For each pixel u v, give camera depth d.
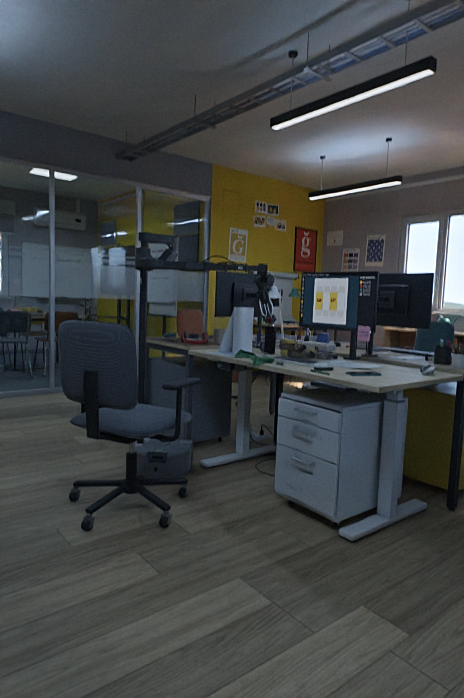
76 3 2.768
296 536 2.167
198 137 5.005
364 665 1.409
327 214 7.260
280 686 1.321
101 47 3.252
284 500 2.552
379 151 5.235
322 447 2.222
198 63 3.422
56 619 1.556
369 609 1.669
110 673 1.343
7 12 2.884
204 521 2.277
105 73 3.633
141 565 1.886
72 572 1.821
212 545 2.059
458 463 2.473
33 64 3.533
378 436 2.334
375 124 4.454
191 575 1.831
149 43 3.177
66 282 8.472
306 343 3.227
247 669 1.377
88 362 2.106
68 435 3.565
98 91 3.961
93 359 2.090
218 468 2.994
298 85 3.279
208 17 2.856
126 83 3.791
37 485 2.624
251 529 2.216
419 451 2.760
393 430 2.259
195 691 1.293
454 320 5.790
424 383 2.149
